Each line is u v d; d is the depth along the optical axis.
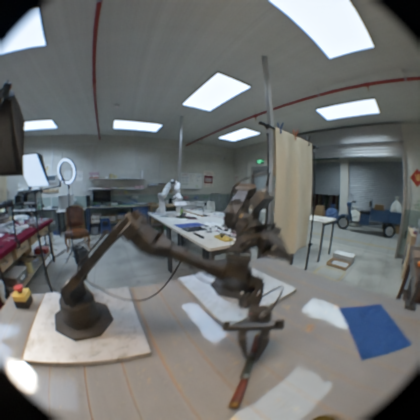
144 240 0.353
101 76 1.799
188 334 0.445
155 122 4.010
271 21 1.002
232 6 0.874
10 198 3.020
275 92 2.449
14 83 1.042
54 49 0.922
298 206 1.480
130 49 1.393
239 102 2.969
